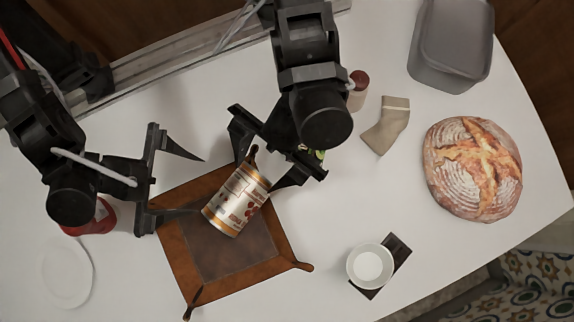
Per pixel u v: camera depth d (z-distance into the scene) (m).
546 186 0.644
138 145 0.667
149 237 0.635
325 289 0.616
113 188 0.376
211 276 0.617
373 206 0.642
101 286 0.617
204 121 0.674
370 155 0.659
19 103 0.317
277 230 0.604
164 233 0.599
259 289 0.617
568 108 0.837
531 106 0.676
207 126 0.672
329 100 0.347
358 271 0.609
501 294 1.089
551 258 0.861
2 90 0.300
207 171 0.657
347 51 0.698
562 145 0.906
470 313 1.076
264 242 0.628
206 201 0.642
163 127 0.673
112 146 0.668
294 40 0.336
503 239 0.626
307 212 0.641
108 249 0.631
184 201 0.639
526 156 0.656
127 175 0.364
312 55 0.351
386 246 0.623
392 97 0.677
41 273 0.607
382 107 0.673
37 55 0.440
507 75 0.689
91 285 0.603
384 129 0.642
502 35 1.042
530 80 0.974
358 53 0.697
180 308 0.611
